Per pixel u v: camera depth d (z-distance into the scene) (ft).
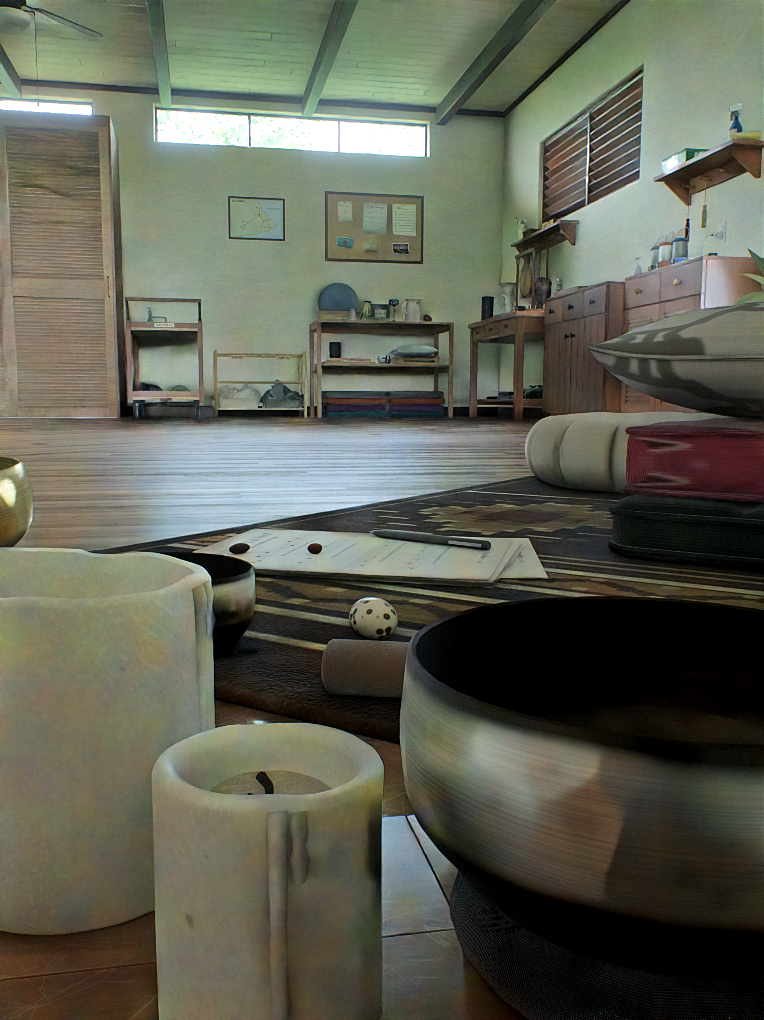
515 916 0.712
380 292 27.065
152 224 25.592
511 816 0.650
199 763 0.769
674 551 2.683
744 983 0.684
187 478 5.854
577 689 1.053
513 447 9.843
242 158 25.838
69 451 8.776
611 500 4.398
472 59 22.923
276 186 26.113
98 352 23.500
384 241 26.862
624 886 0.612
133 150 25.255
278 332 26.635
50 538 3.328
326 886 0.665
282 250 26.367
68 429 14.972
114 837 0.871
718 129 16.060
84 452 8.628
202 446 9.805
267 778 0.728
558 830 0.627
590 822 0.616
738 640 0.996
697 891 0.600
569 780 0.623
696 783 0.594
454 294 27.504
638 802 0.603
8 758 0.845
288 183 26.167
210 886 0.656
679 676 1.036
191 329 23.314
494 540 2.982
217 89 25.217
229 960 0.659
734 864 0.592
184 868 0.667
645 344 2.736
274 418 24.095
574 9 19.984
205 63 23.268
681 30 17.209
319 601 2.192
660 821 0.599
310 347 26.687
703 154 15.354
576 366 18.986
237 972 0.659
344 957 0.683
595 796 0.615
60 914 0.862
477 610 0.977
